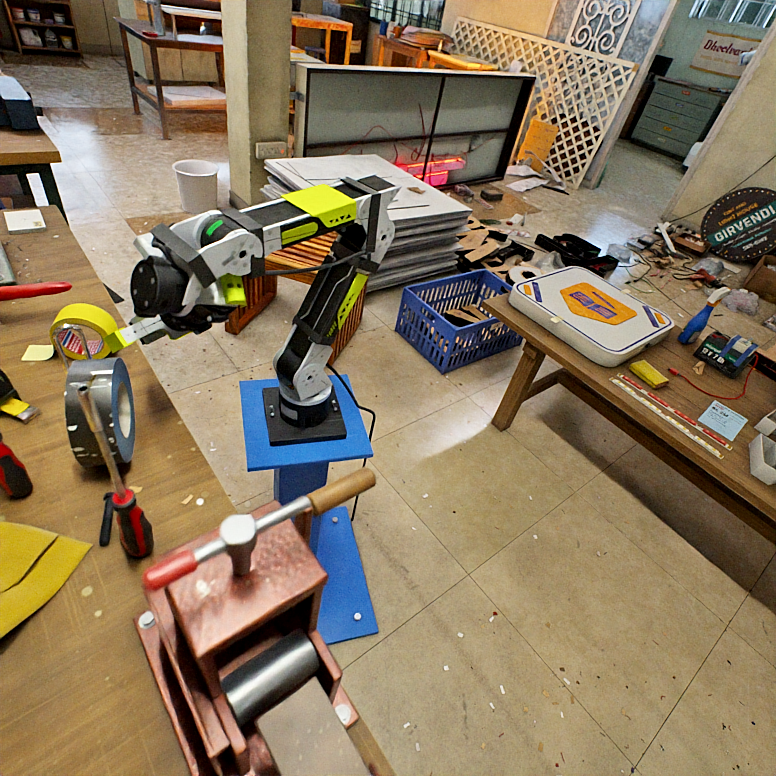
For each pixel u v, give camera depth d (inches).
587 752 45.95
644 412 55.83
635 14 161.29
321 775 13.97
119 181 126.89
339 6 242.74
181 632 15.80
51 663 18.69
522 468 72.50
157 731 17.63
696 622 57.91
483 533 62.79
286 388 33.12
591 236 151.95
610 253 141.82
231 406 72.63
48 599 20.19
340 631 50.32
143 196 122.30
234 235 21.08
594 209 173.52
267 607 13.17
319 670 17.16
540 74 189.56
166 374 75.52
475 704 47.55
